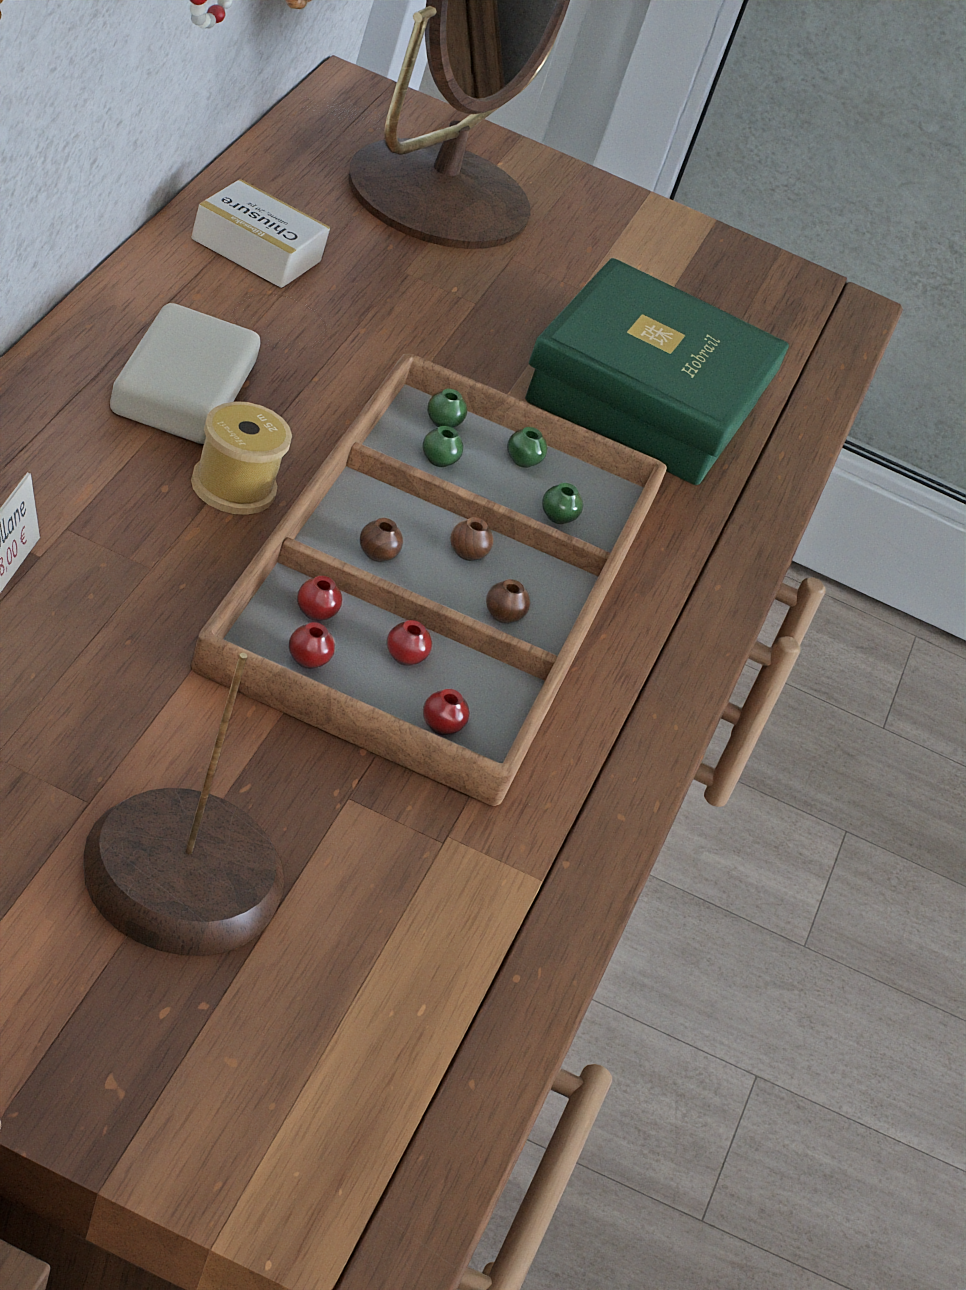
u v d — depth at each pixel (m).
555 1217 2.032
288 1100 0.891
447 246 1.376
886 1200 2.144
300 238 1.295
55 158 1.136
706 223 1.482
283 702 1.044
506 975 0.969
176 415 1.162
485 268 1.370
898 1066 2.275
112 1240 0.849
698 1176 2.108
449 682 1.085
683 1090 2.180
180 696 1.038
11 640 1.035
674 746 1.103
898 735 2.654
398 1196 0.872
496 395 1.238
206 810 0.969
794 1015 2.289
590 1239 2.024
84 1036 0.887
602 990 2.246
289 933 0.954
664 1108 2.157
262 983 0.931
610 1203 2.059
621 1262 2.014
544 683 1.079
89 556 1.090
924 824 2.553
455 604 1.127
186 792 0.974
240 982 0.928
